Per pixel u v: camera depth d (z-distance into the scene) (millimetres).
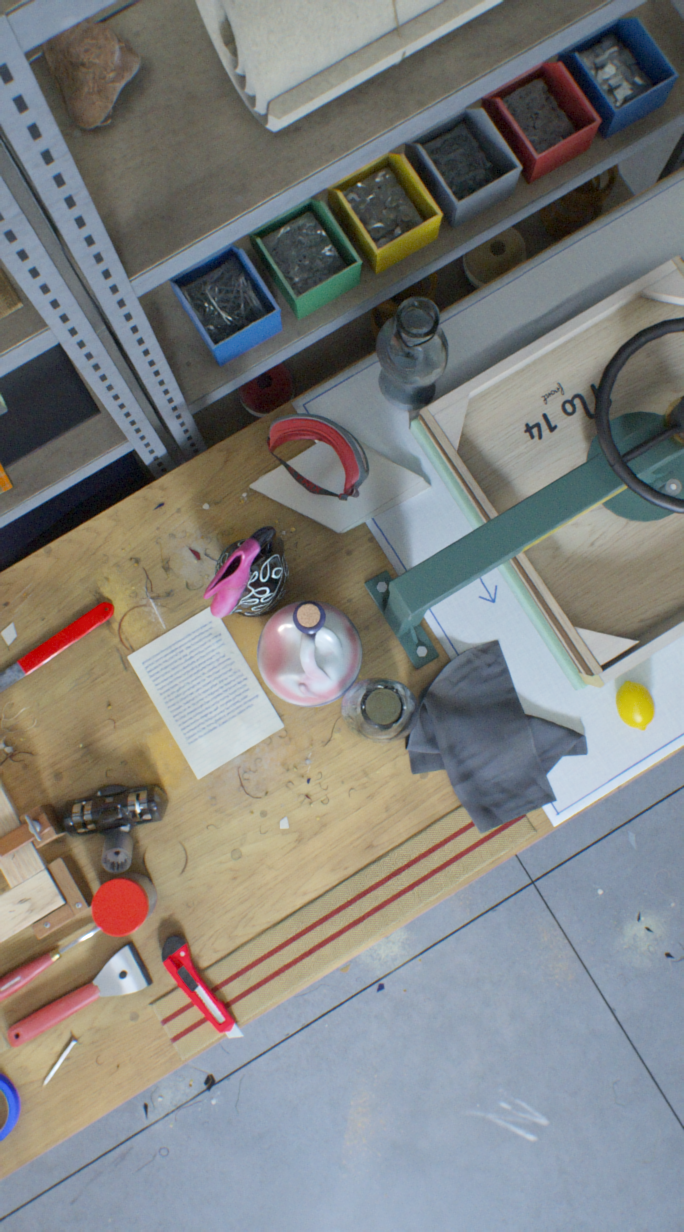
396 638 1683
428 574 1373
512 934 2452
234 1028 1597
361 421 1730
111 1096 1598
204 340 1621
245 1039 2429
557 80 1634
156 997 1616
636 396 1668
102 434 1617
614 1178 2379
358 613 1689
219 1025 1590
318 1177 2388
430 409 1644
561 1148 2389
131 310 1244
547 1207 2373
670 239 1764
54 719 1673
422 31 1124
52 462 1612
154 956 1624
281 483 1700
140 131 1212
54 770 1663
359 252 1650
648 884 2463
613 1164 2383
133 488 2018
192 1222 2379
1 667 1685
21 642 1690
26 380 1629
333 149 1207
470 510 1657
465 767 1645
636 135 1670
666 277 1669
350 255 1588
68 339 1223
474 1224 2370
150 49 1226
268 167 1205
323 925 1625
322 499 1696
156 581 1700
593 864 2470
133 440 1615
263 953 1620
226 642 1683
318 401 1735
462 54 1220
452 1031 2425
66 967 1623
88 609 1696
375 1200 2380
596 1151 2387
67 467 1611
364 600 1692
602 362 1676
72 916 1582
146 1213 2382
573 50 1662
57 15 783
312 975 1615
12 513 1616
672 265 1670
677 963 2439
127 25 1230
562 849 2476
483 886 2467
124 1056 1605
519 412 1667
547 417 1664
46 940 1629
